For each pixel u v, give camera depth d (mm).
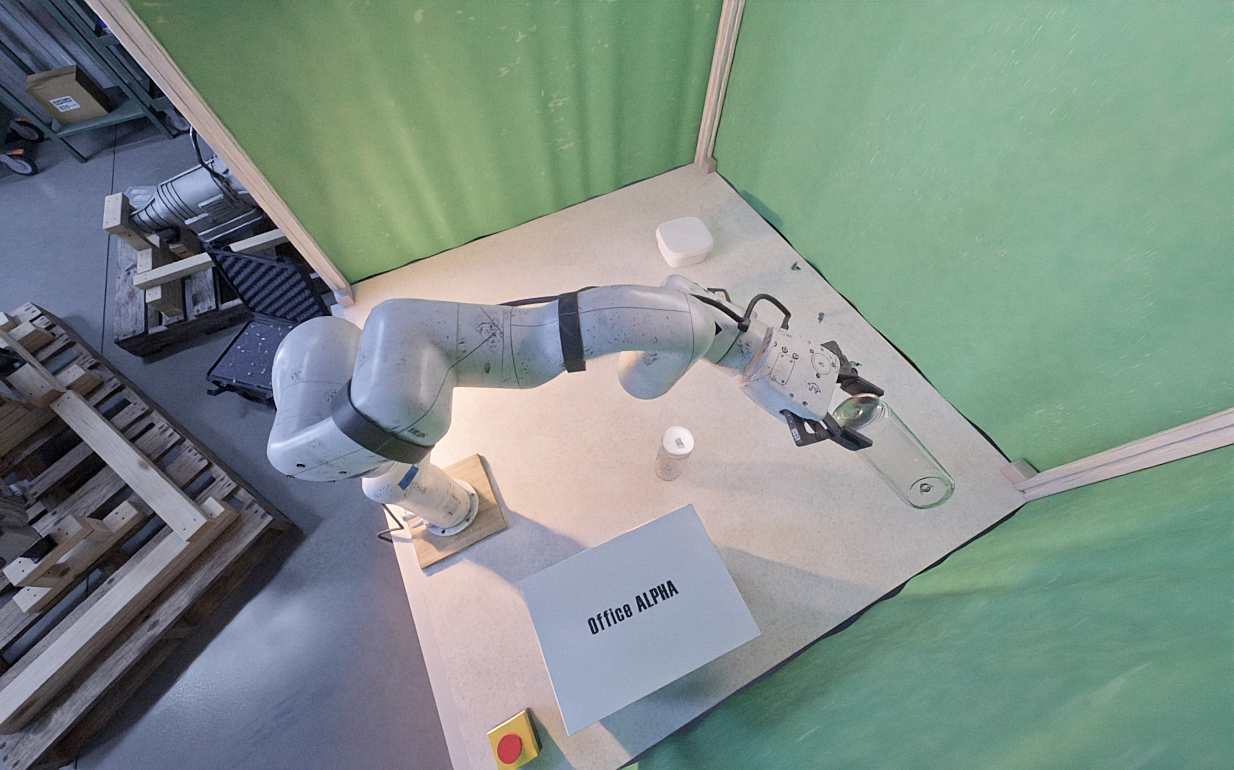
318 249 1112
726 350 487
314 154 973
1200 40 540
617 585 653
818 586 865
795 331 1158
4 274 2374
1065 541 643
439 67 949
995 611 555
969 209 840
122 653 1382
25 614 1442
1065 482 852
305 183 1015
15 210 2626
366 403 337
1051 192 726
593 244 1328
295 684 1446
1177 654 326
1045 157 713
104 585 1479
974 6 715
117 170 2788
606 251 1313
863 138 971
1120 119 625
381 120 981
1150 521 551
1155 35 568
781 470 979
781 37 1054
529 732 723
